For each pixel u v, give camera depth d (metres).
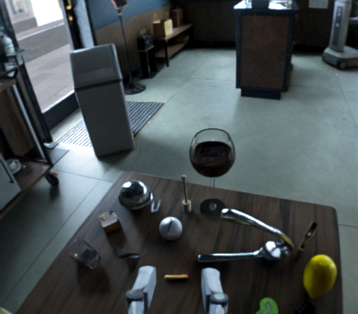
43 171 1.775
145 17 3.705
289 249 0.486
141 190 0.621
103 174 1.982
